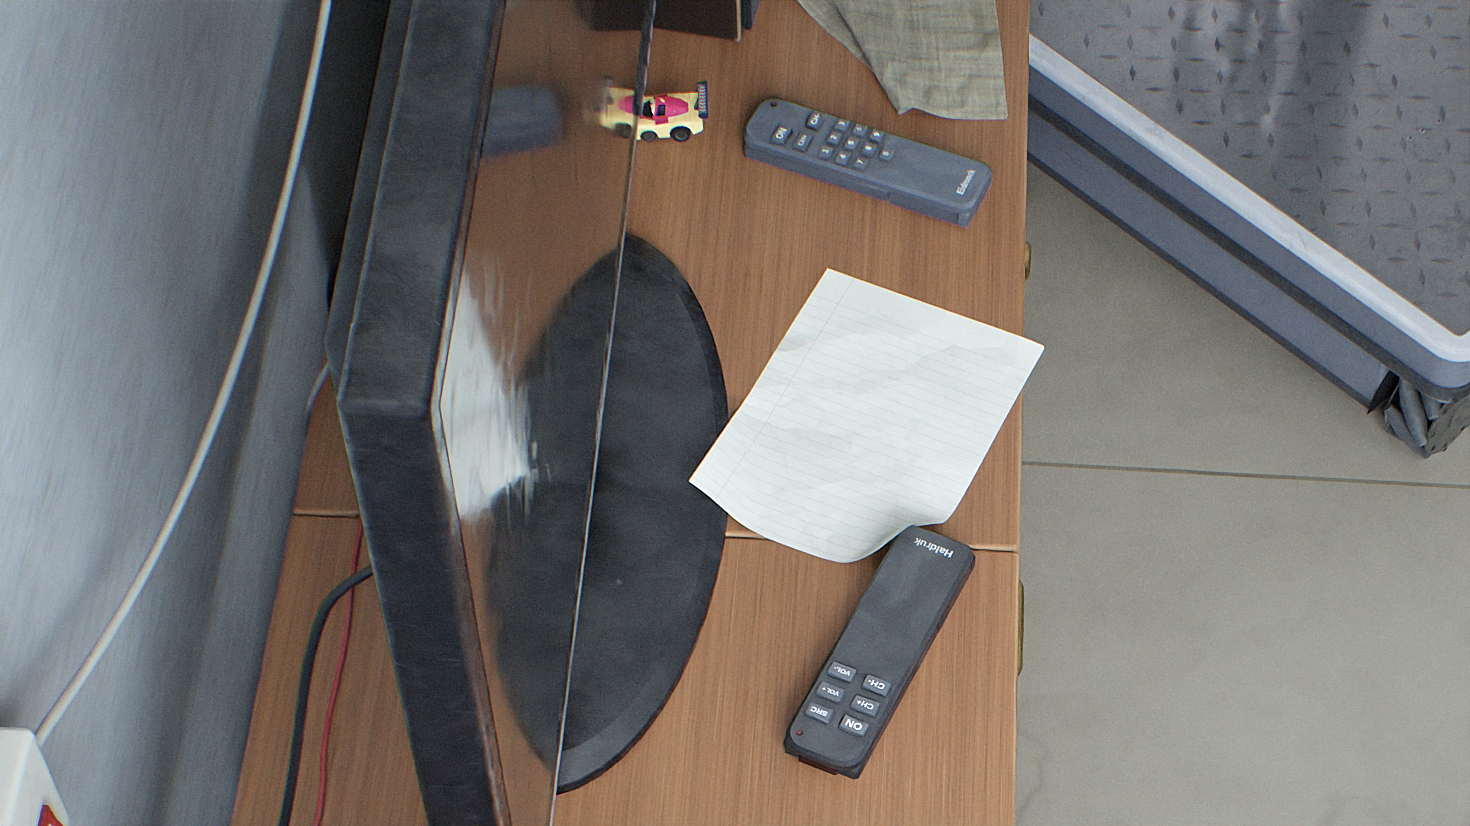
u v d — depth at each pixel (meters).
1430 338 2.337
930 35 1.850
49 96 1.366
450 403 1.048
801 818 1.520
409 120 1.076
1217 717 2.334
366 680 1.547
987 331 1.718
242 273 1.773
